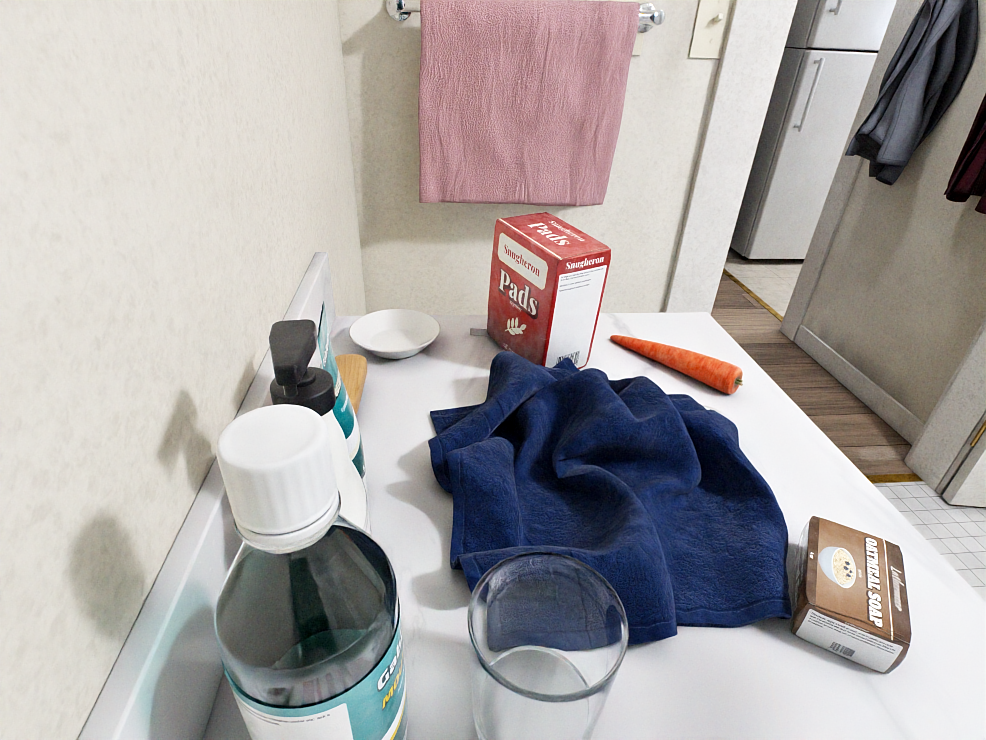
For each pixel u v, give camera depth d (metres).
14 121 0.196
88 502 0.233
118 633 0.253
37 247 0.206
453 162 0.969
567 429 0.496
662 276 1.230
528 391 0.517
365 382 0.607
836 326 2.276
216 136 0.380
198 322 0.345
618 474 0.477
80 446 0.228
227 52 0.404
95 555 0.237
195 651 0.295
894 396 1.995
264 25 0.497
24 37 0.201
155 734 0.252
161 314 0.298
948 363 1.783
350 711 0.231
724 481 0.468
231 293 0.402
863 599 0.358
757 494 0.441
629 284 1.232
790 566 0.419
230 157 0.406
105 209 0.249
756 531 0.418
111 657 0.247
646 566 0.362
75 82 0.230
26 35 0.202
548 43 0.882
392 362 0.645
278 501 0.185
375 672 0.232
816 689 0.340
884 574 0.375
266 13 0.504
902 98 1.768
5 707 0.186
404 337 0.681
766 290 3.033
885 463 1.825
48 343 0.211
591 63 0.908
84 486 0.230
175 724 0.272
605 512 0.429
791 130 2.945
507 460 0.451
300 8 0.639
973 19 1.649
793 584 0.399
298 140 0.616
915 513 1.636
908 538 0.447
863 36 2.736
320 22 0.756
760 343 2.506
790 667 0.351
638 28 0.960
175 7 0.322
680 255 1.188
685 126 1.063
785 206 3.171
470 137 0.950
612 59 0.907
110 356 0.251
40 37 0.210
